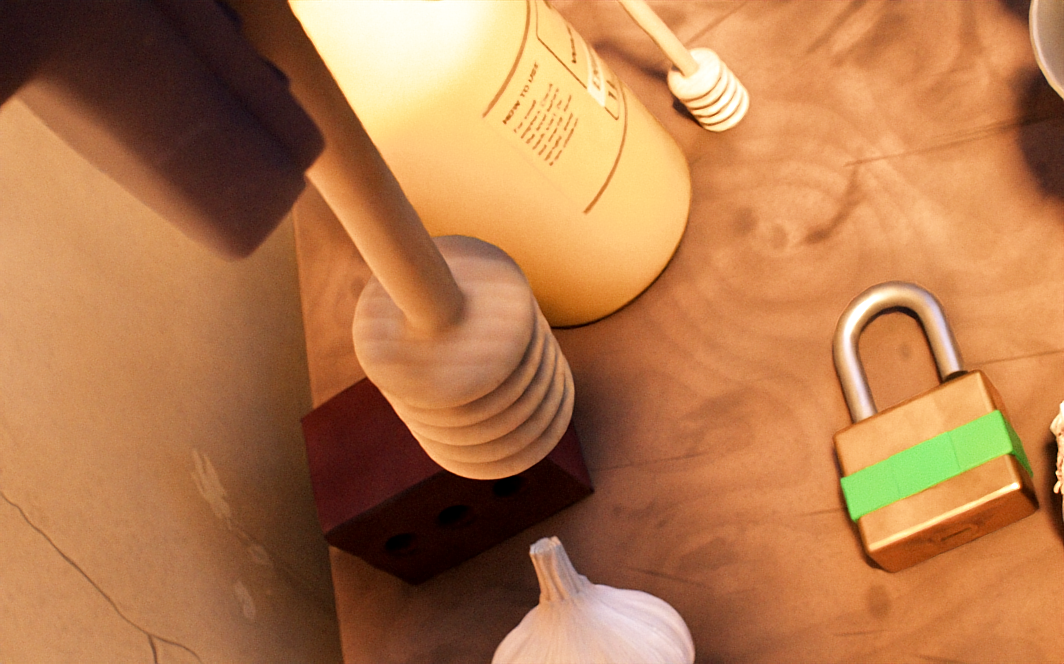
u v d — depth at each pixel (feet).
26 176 1.890
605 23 2.073
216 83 0.337
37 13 0.281
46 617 1.604
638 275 1.825
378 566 1.803
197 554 1.884
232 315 2.183
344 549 1.757
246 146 0.355
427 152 1.573
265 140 0.360
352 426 1.776
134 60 0.310
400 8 1.494
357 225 0.505
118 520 1.779
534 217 1.692
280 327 2.284
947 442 1.512
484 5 1.535
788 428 1.695
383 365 0.578
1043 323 1.591
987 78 1.742
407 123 1.537
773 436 1.700
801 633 1.591
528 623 1.568
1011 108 1.711
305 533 2.114
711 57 1.843
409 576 1.837
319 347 2.096
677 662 1.539
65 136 0.377
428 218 1.675
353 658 1.862
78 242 1.933
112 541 1.754
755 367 1.746
